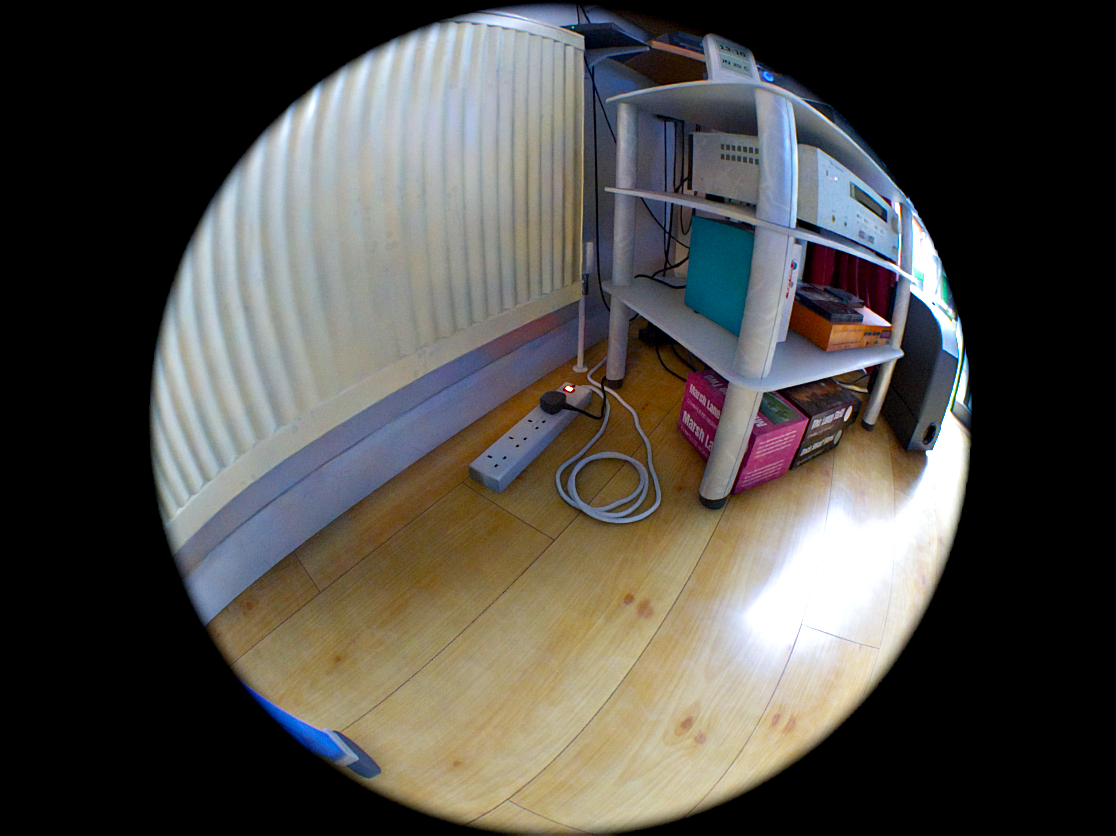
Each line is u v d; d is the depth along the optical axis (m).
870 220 0.408
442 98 0.344
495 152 0.463
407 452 0.650
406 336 0.483
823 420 0.604
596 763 0.279
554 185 0.599
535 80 0.437
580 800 0.232
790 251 0.358
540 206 0.587
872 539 0.487
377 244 0.390
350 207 0.337
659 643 0.408
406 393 0.620
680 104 0.456
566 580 0.489
